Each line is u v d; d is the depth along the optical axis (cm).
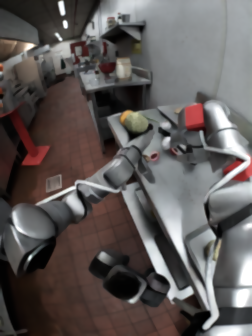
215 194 15.1
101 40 240.3
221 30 35.5
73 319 61.0
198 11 36.5
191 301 70.8
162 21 67.5
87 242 111.4
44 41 451.7
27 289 72.0
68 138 216.3
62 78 688.1
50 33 340.0
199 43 55.0
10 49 170.8
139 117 51.6
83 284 85.5
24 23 99.1
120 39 151.5
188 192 40.0
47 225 15.3
